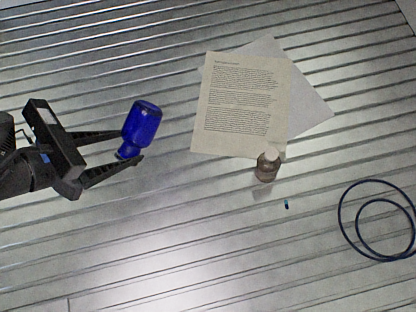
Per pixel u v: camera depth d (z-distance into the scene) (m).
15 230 0.766
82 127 0.856
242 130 0.841
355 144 0.834
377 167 0.799
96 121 0.871
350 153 0.813
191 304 0.701
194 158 0.818
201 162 0.820
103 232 0.759
